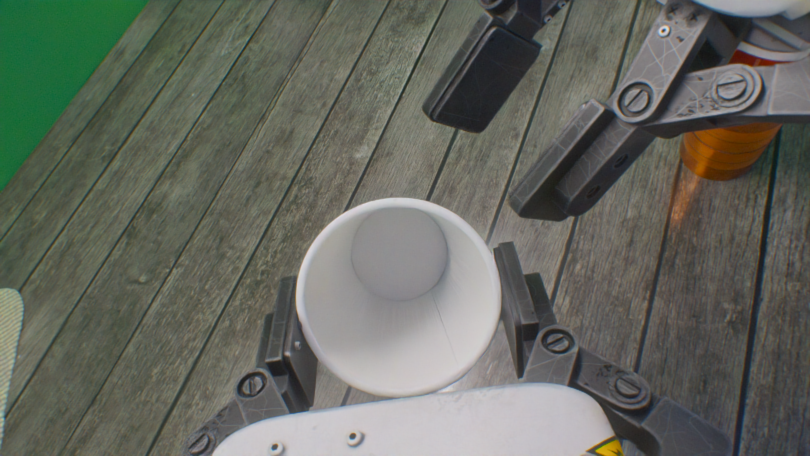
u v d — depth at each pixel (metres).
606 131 0.156
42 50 0.731
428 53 0.682
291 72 0.718
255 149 0.667
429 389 0.191
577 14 0.661
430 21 0.709
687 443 0.139
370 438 0.131
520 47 0.190
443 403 0.135
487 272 0.188
